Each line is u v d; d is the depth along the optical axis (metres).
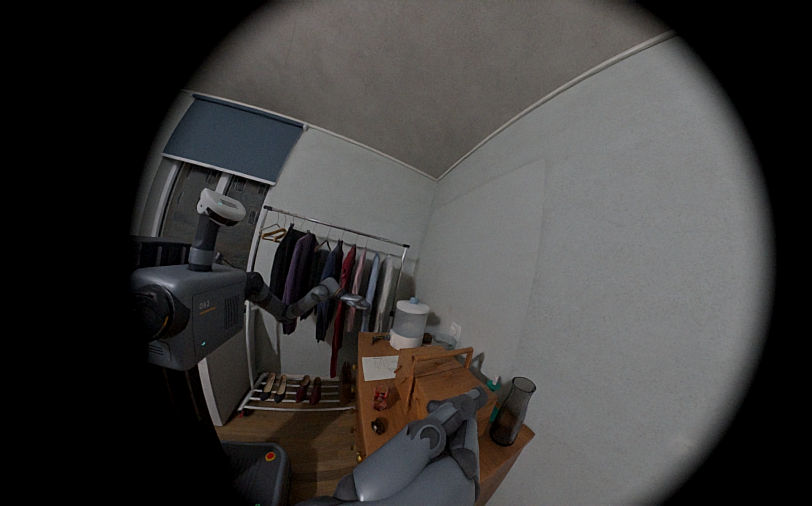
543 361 0.398
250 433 0.354
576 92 0.417
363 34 0.327
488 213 0.790
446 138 1.036
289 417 0.606
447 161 1.317
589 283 0.352
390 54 0.443
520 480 0.274
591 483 0.148
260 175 0.740
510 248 0.621
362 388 0.388
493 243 0.712
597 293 0.329
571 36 0.244
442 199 1.398
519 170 0.659
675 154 0.177
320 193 1.057
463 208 1.025
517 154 0.688
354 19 0.253
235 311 0.271
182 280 0.113
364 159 1.226
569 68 0.370
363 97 0.700
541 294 0.467
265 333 0.836
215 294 0.196
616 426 0.186
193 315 0.130
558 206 0.472
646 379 0.182
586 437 0.222
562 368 0.347
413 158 1.345
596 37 0.207
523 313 0.504
